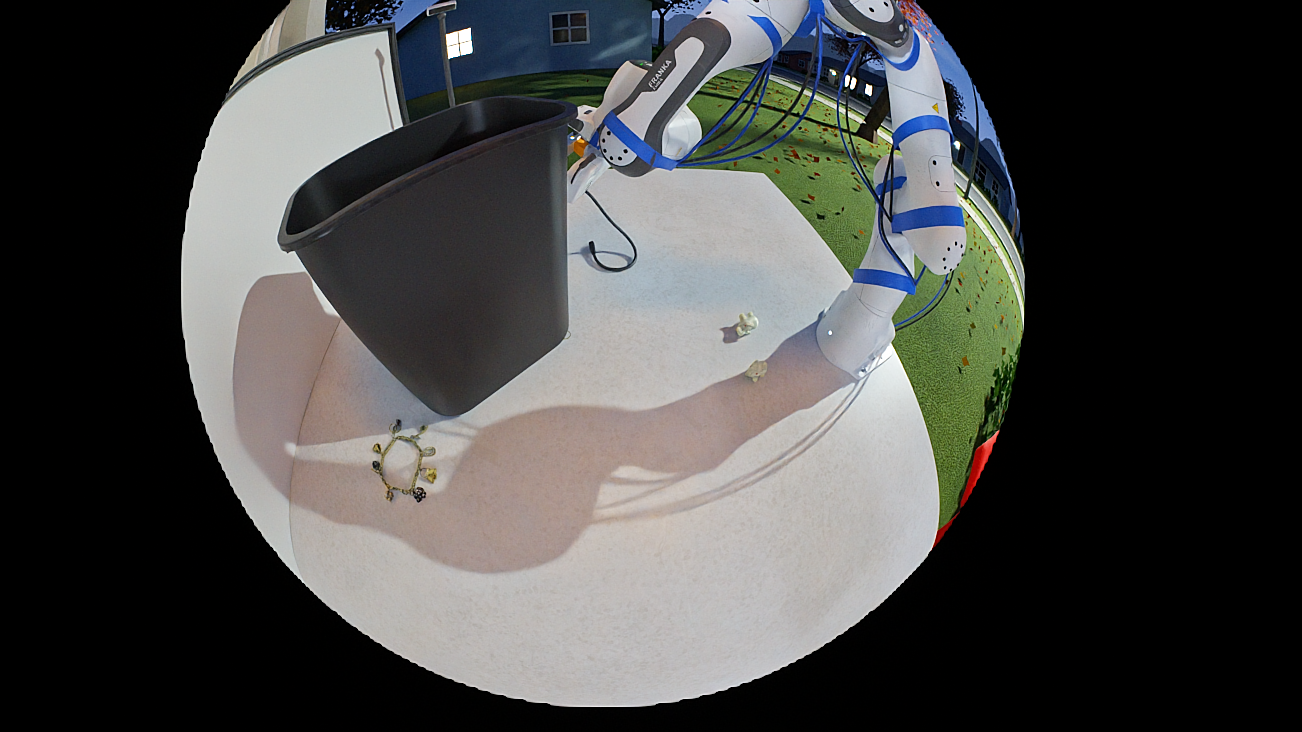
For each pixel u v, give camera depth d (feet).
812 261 2.373
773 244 2.532
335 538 0.805
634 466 1.343
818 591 0.662
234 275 0.825
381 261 0.795
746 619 0.671
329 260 0.662
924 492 0.797
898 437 1.178
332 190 1.069
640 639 0.676
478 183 0.924
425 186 0.792
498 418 1.520
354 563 0.733
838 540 0.861
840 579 0.661
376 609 0.530
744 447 1.364
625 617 0.780
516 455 1.379
